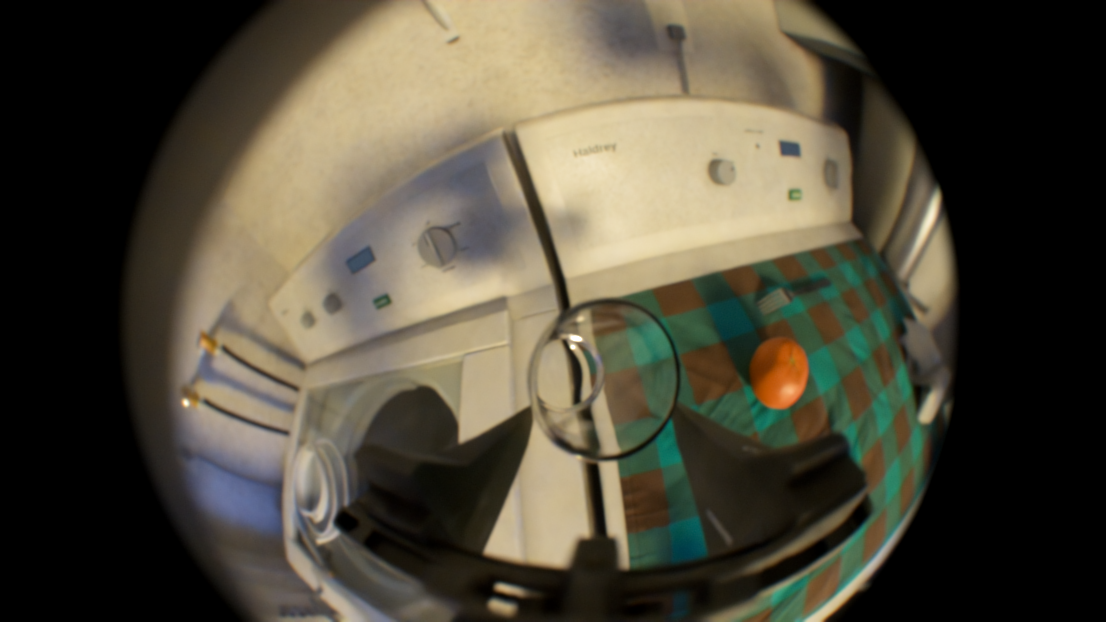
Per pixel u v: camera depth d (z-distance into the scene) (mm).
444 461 62
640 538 138
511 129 353
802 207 211
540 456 209
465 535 62
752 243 253
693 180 233
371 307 354
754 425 152
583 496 177
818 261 192
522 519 178
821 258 191
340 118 250
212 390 193
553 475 195
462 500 64
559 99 309
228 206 239
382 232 285
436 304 348
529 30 196
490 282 326
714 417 173
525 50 229
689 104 179
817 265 191
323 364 425
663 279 272
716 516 51
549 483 192
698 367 203
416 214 273
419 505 51
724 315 219
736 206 241
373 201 269
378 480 54
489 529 75
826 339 148
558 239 293
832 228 200
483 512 73
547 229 545
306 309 363
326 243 291
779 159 183
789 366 125
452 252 292
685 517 135
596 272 311
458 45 205
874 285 118
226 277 271
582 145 227
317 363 440
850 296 144
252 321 361
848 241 172
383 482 53
